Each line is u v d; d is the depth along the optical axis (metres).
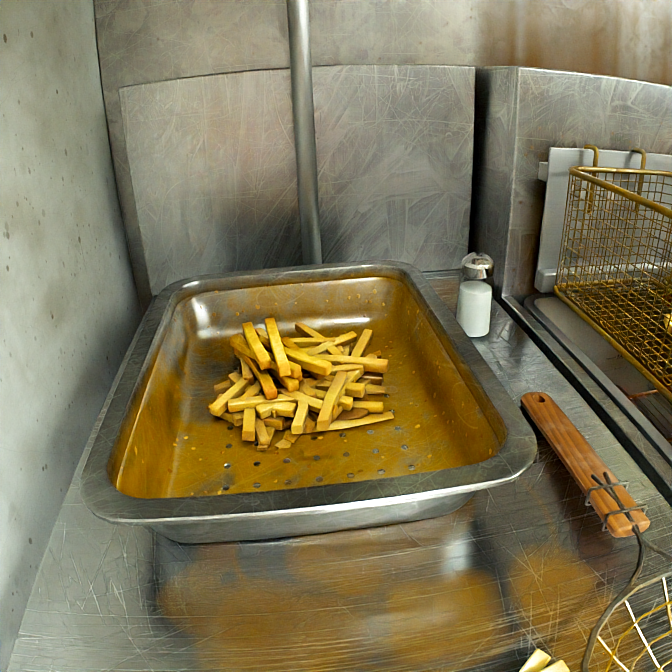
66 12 0.433
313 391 0.384
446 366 0.370
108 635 0.224
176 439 0.365
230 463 0.349
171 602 0.246
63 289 0.449
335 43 0.573
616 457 0.328
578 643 0.208
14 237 0.355
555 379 0.423
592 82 0.467
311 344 0.455
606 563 0.250
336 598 0.250
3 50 0.317
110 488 0.242
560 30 0.584
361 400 0.400
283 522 0.265
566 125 0.489
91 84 0.525
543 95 0.471
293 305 0.513
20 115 0.358
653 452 0.327
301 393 0.381
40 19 0.375
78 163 0.494
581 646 0.206
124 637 0.224
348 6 0.551
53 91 0.421
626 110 0.485
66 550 0.274
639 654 0.184
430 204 0.613
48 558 0.267
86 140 0.516
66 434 0.423
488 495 0.311
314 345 0.455
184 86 0.511
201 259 0.611
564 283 0.531
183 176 0.560
